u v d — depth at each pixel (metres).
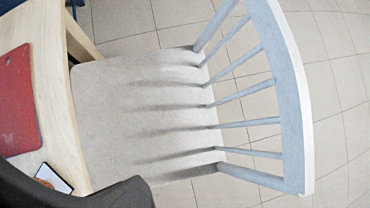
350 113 1.270
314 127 1.239
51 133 0.427
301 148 0.328
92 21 1.208
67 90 0.442
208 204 1.158
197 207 1.155
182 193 1.155
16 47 0.429
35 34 0.443
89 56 0.789
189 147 0.728
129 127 0.721
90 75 0.727
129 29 1.216
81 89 0.720
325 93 1.265
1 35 0.435
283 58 0.352
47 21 0.448
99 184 0.696
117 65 0.736
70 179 0.422
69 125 0.432
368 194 1.233
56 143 0.426
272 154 0.436
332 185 1.216
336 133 1.248
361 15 1.375
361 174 1.241
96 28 1.204
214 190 1.167
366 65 1.324
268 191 1.186
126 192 0.094
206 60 0.679
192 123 0.735
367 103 1.292
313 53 1.284
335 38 1.314
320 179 1.213
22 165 0.414
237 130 1.205
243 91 0.507
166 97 0.737
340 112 1.265
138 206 0.098
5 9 0.723
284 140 0.384
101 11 1.215
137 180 0.113
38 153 0.421
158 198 1.144
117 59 0.738
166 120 0.731
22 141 0.412
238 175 0.567
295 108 0.341
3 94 0.417
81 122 0.711
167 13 1.239
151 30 1.223
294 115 0.346
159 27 1.228
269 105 1.230
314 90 1.260
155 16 1.233
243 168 0.563
